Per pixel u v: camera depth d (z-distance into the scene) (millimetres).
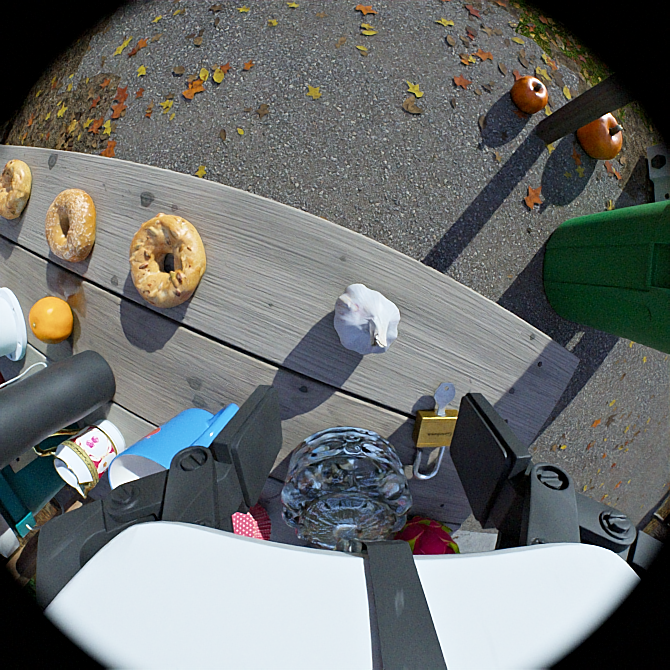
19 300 236
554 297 908
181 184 200
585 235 681
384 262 216
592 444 1198
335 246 214
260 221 209
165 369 252
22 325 240
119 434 279
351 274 220
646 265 385
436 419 236
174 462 57
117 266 222
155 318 236
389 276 219
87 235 197
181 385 256
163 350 246
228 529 59
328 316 230
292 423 262
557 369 236
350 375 245
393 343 235
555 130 673
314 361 242
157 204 205
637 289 472
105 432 260
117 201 203
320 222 208
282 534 318
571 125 595
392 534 311
